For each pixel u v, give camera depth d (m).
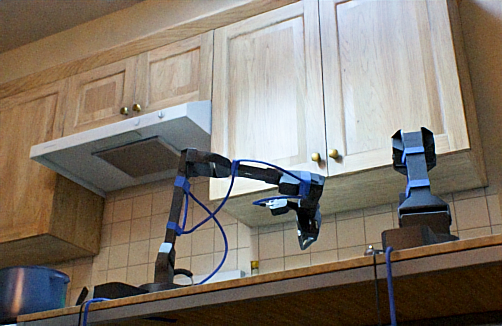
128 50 2.880
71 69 3.015
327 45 2.393
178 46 2.760
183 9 3.331
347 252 2.392
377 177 2.181
